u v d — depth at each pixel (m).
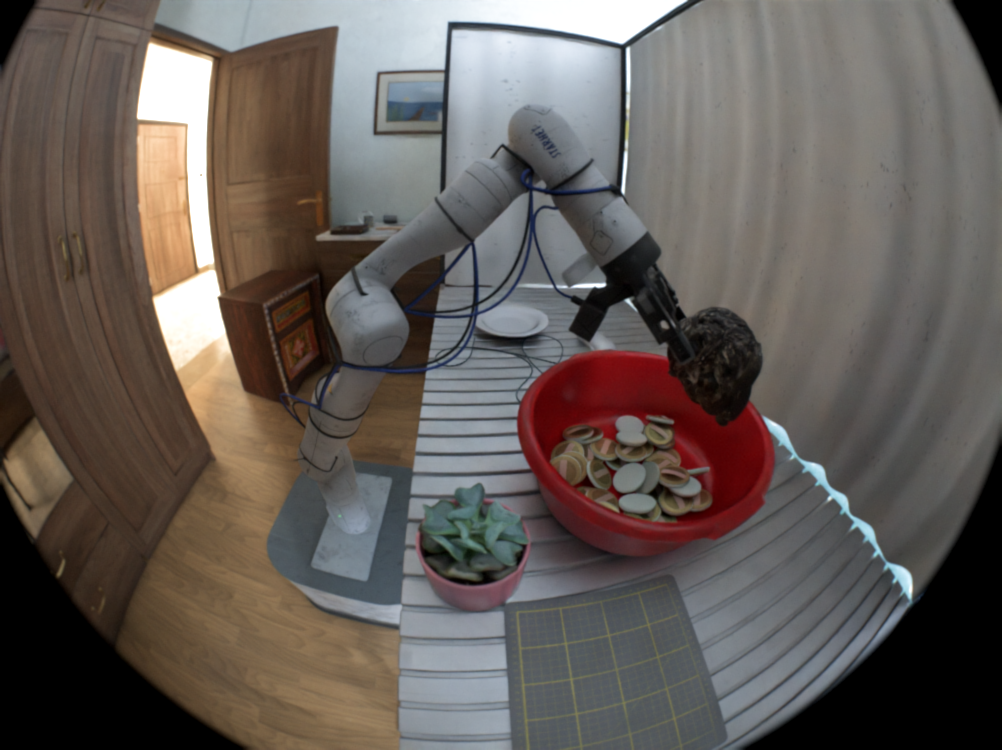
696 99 0.744
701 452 0.451
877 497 0.161
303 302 1.656
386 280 0.410
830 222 0.379
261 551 0.649
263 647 0.303
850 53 0.230
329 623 0.484
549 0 1.639
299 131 1.582
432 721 0.085
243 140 1.547
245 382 1.442
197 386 1.384
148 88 1.843
